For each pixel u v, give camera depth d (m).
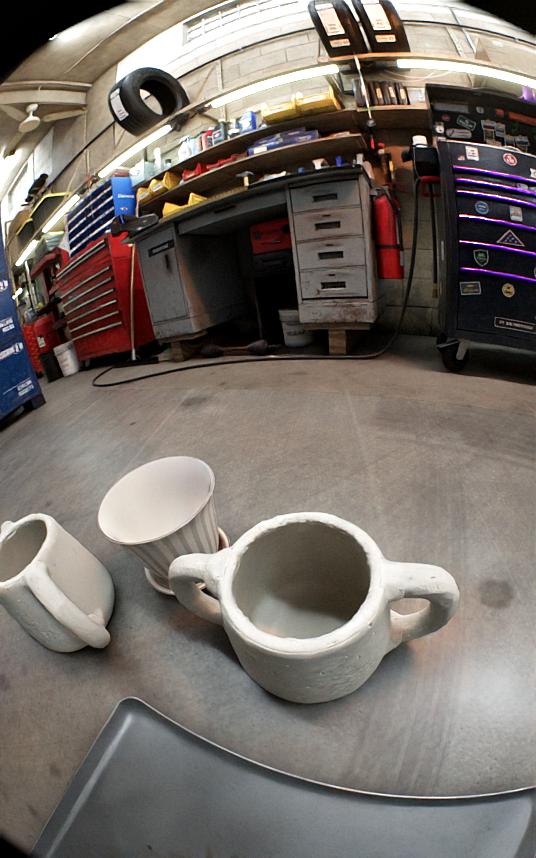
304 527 0.311
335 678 0.212
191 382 1.367
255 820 0.137
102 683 0.281
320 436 0.794
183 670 0.316
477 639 0.301
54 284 2.104
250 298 2.087
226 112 1.101
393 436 0.756
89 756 0.164
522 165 0.459
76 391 1.760
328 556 0.354
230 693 0.290
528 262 0.706
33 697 0.223
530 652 0.255
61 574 0.295
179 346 1.740
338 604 0.377
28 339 2.798
